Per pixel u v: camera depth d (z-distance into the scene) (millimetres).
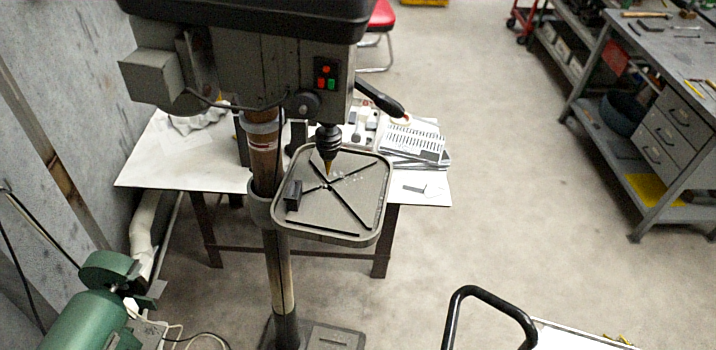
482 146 3003
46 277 1172
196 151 1876
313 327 1961
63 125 1411
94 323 915
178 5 749
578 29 3195
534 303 2168
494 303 1032
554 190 2736
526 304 2162
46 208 1171
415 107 3284
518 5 4705
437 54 3862
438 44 3992
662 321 2129
